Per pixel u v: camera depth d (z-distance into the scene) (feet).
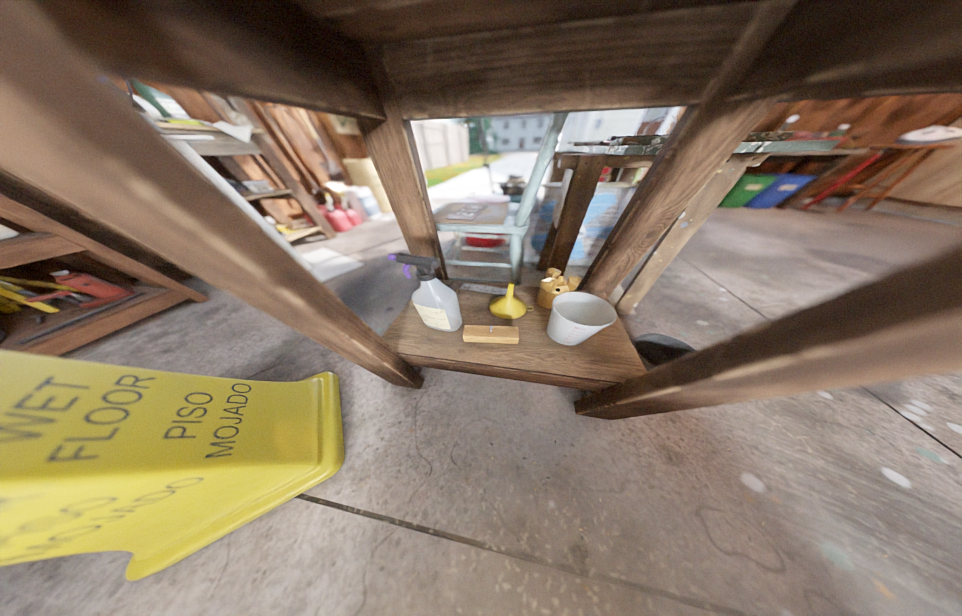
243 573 1.074
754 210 6.518
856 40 0.507
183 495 0.938
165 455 0.827
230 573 1.075
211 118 4.059
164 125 2.586
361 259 4.196
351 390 1.888
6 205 1.815
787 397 1.747
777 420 1.605
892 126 5.639
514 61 0.840
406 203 1.464
